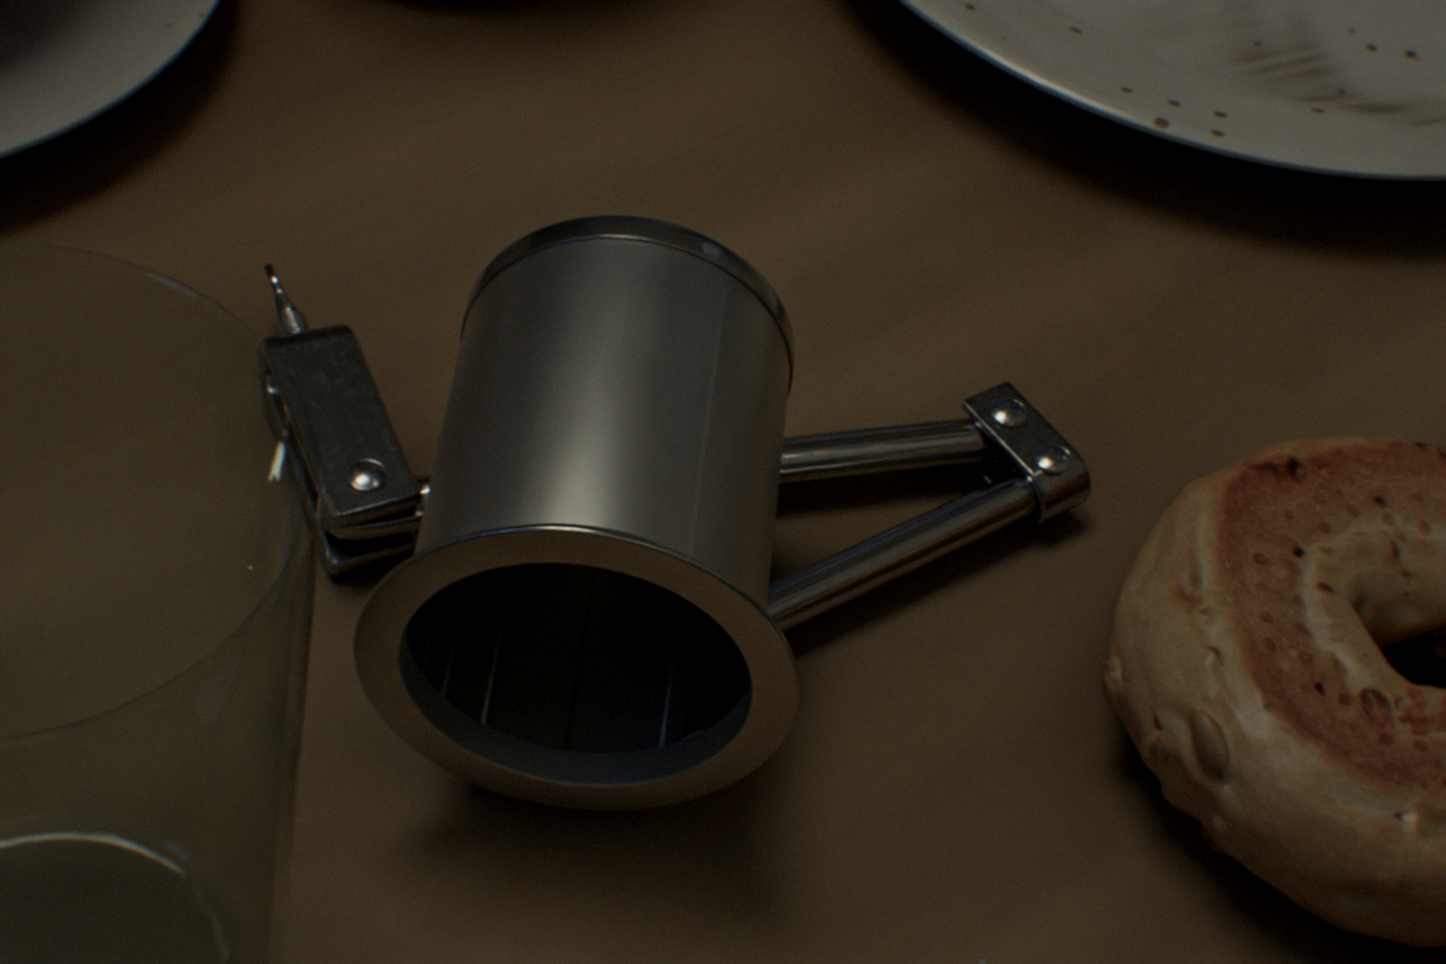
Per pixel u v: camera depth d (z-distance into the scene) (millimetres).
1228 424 464
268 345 426
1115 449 456
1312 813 368
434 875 379
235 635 405
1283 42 533
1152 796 405
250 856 378
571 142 495
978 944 382
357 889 376
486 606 392
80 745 387
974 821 397
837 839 392
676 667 390
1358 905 375
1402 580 406
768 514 373
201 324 451
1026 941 384
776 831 392
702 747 374
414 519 412
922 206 494
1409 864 367
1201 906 391
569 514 347
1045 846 396
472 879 380
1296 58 529
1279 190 511
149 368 442
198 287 457
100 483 423
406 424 440
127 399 436
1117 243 494
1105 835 398
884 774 402
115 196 470
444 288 464
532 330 374
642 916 379
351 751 393
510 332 377
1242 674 379
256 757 390
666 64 515
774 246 482
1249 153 486
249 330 451
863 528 436
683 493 355
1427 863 367
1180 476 453
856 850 391
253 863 377
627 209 484
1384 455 422
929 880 389
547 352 369
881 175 499
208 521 420
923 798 399
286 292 458
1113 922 388
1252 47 530
